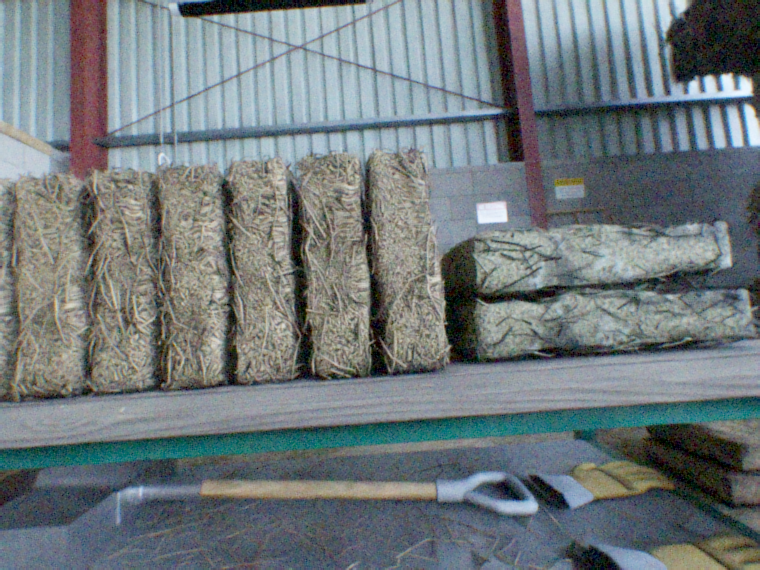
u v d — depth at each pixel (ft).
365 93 12.075
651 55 12.092
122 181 1.629
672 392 1.164
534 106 11.634
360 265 1.573
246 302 1.581
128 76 12.213
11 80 12.242
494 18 12.261
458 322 2.034
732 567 1.417
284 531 1.998
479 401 1.167
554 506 2.054
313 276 1.560
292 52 12.230
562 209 10.660
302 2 7.875
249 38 12.337
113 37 12.343
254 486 2.149
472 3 12.321
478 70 12.116
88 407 1.350
